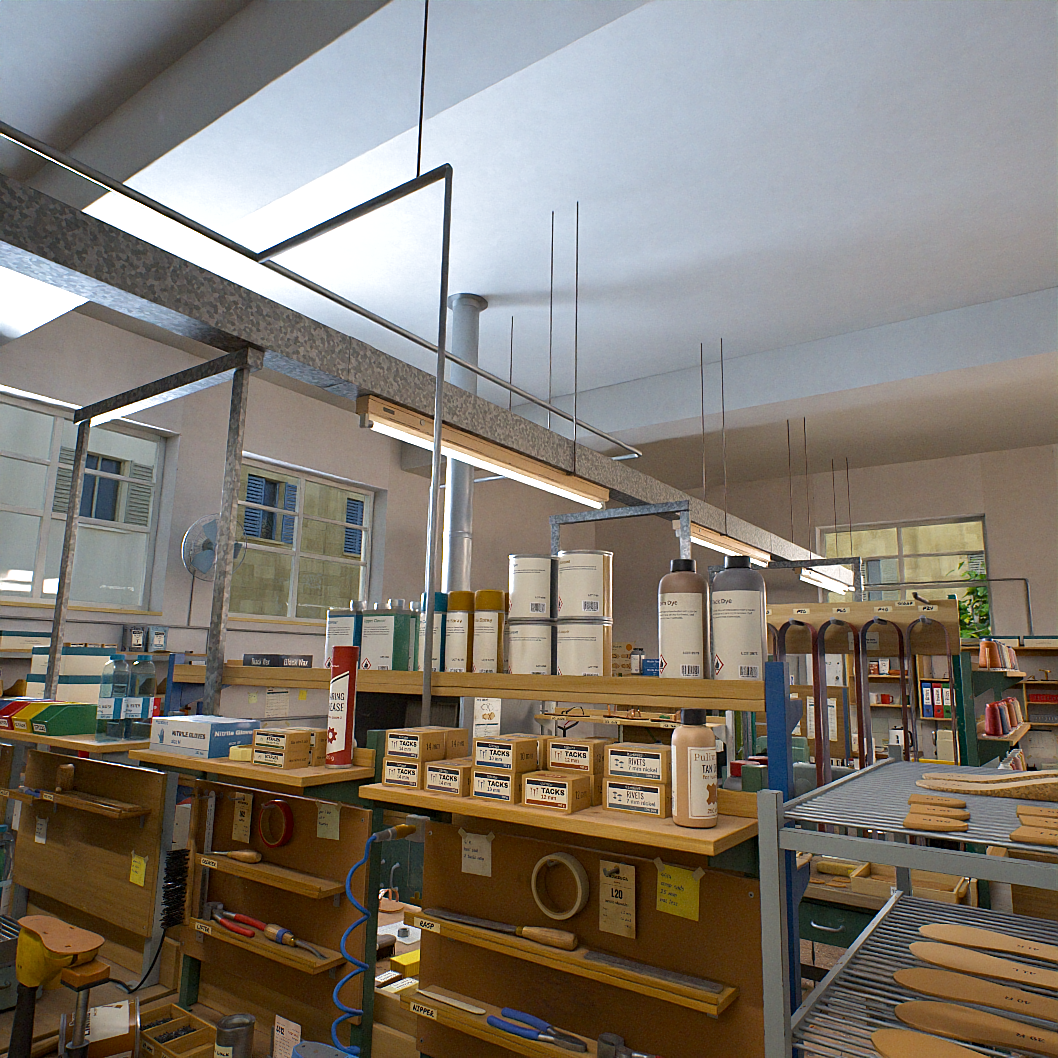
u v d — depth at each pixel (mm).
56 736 1979
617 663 9456
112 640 4842
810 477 8435
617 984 1059
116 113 3019
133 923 1891
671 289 4390
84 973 1260
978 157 3217
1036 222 3670
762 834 923
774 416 5394
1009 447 7306
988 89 2842
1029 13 2512
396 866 3695
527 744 1179
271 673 1888
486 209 3654
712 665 6165
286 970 1555
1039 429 6754
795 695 5803
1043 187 3406
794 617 3366
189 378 2231
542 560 1517
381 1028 1448
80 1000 1262
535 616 1496
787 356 5109
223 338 2031
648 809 1073
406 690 1618
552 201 3581
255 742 1526
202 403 5497
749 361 5260
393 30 2166
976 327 4470
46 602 4708
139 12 2578
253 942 1504
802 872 1251
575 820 1040
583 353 5312
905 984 1066
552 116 3027
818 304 4534
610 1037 1104
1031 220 3654
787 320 4749
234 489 2043
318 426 6349
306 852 1575
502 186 3476
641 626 9346
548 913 1189
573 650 1423
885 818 949
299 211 3701
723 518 4807
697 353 5274
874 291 4366
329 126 2560
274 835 1640
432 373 5734
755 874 1066
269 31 2423
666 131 3099
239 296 2032
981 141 3120
